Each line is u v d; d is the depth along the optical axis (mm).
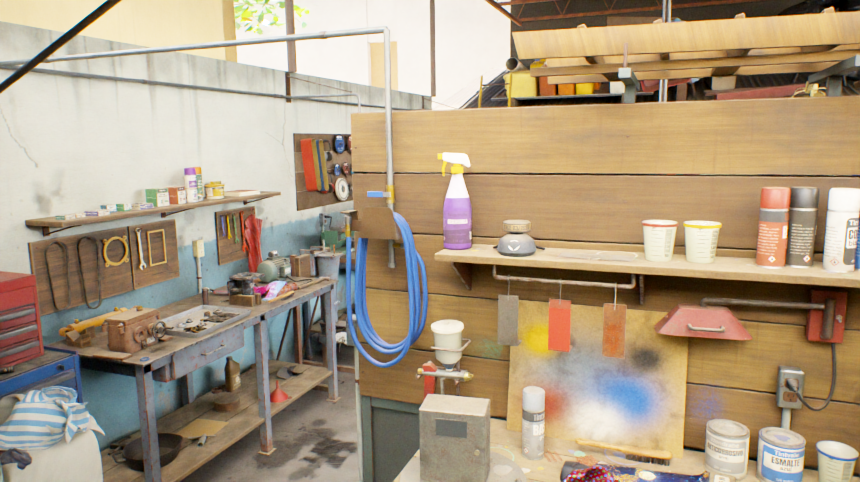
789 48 1715
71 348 2829
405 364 2110
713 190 1666
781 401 1642
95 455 1777
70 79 2974
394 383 2138
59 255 2937
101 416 3227
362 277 2026
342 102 5372
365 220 1913
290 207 4768
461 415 1499
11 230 2738
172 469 2959
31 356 2480
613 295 1810
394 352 1996
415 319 1955
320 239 4986
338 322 4528
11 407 1871
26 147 2785
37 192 2843
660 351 1762
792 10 7598
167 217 3593
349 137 5485
